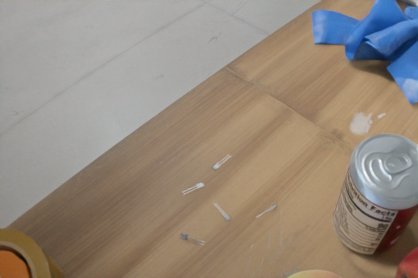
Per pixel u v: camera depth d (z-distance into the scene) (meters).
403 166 0.275
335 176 0.383
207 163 0.407
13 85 1.765
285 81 0.471
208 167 0.404
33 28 2.057
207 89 0.473
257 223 0.360
